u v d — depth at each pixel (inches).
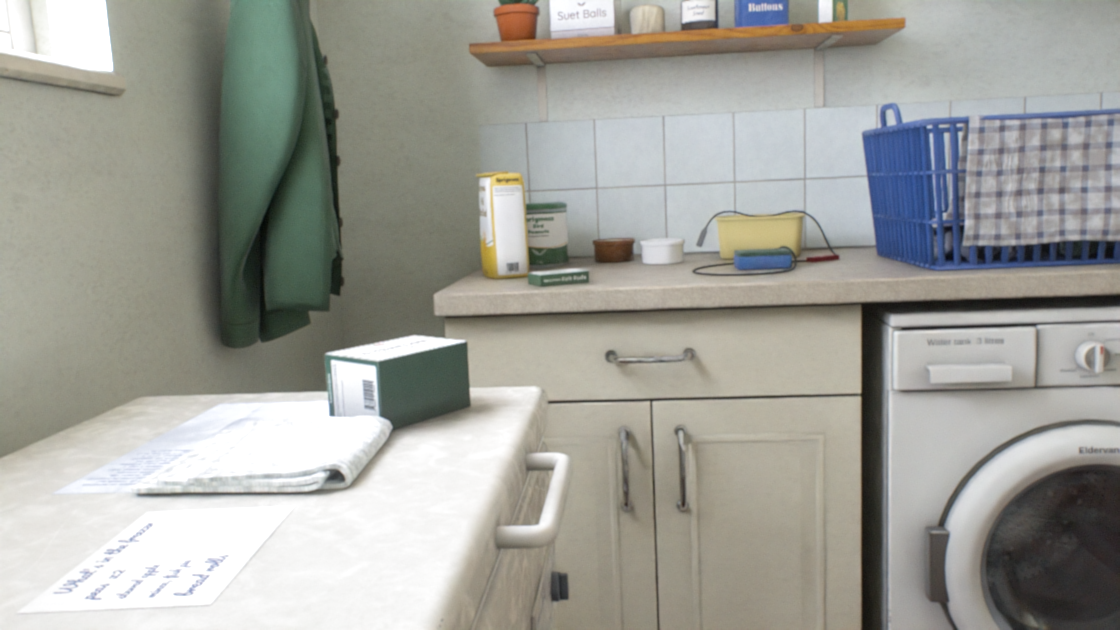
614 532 60.81
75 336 44.74
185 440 34.51
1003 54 76.48
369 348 36.53
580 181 80.38
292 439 31.67
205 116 58.92
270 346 67.91
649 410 59.54
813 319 57.85
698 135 79.02
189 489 27.98
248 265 58.18
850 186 78.64
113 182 48.39
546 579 38.07
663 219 80.29
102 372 46.85
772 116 78.31
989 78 76.84
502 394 39.77
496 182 64.68
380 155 81.80
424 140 81.30
